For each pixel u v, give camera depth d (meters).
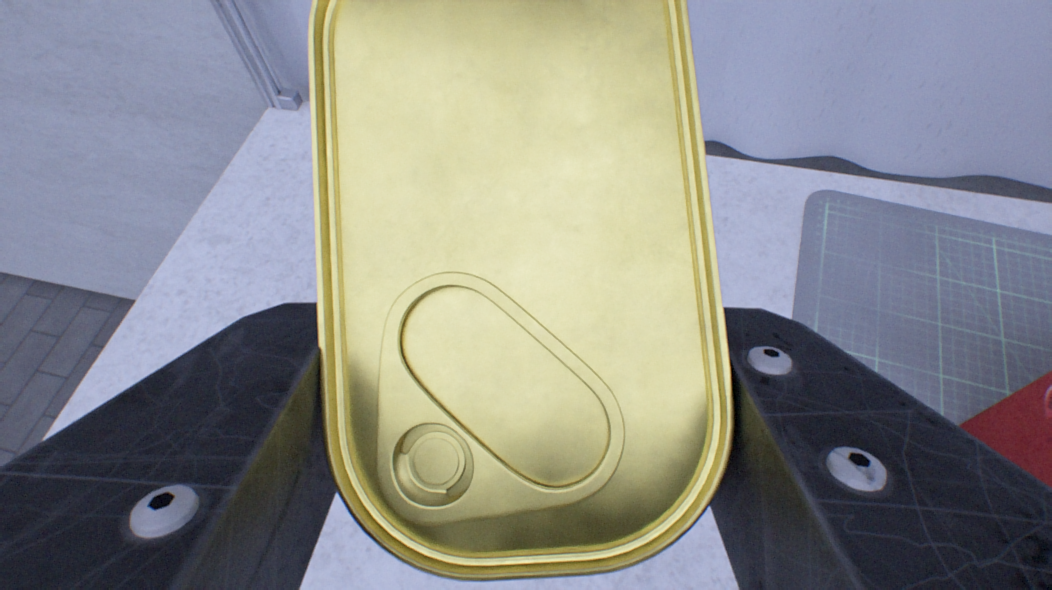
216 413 0.070
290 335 0.087
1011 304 0.507
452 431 0.084
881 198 0.579
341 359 0.087
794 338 0.088
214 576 0.055
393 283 0.087
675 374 0.083
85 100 0.897
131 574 0.051
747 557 0.075
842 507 0.059
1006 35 0.458
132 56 0.788
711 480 0.079
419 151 0.089
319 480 0.084
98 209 1.203
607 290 0.085
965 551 0.054
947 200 0.574
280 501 0.070
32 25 0.782
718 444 0.082
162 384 0.076
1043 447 0.380
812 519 0.058
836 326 0.504
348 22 0.092
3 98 0.944
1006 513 0.058
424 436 0.084
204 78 0.792
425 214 0.088
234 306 0.550
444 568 0.080
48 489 0.059
